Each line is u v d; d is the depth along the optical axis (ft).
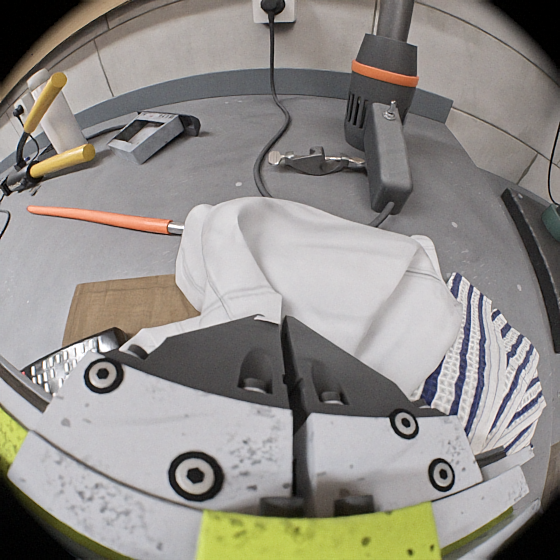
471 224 0.681
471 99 0.939
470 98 0.937
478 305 0.504
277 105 1.110
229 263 0.352
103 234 0.674
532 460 0.283
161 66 1.042
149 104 1.284
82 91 1.059
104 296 0.552
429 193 0.749
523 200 1.033
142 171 0.844
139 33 0.764
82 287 0.569
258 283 0.343
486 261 0.604
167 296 0.554
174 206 0.716
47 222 0.747
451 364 0.356
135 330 0.509
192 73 1.124
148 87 1.151
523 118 0.837
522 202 1.019
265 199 0.442
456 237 0.648
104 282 0.575
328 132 0.947
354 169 0.799
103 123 1.336
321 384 0.192
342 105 1.146
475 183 0.815
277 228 0.435
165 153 0.903
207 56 1.016
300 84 1.159
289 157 0.734
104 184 0.829
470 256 0.612
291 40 0.915
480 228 0.674
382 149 0.600
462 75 0.822
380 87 0.594
